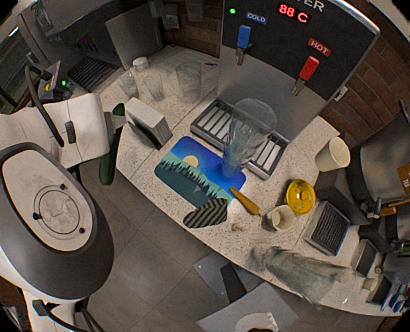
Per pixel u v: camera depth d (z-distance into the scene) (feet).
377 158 0.759
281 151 1.702
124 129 1.852
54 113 0.302
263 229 1.455
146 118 1.409
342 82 0.688
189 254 3.936
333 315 2.554
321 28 0.490
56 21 0.583
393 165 0.567
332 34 0.469
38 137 0.246
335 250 1.200
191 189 1.596
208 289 3.560
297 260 1.315
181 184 1.613
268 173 1.509
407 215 0.558
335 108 1.679
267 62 1.018
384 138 0.679
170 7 1.732
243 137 1.641
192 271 3.761
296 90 0.884
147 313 3.163
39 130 0.249
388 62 0.492
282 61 0.922
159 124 1.428
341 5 0.243
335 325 2.218
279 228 1.306
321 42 0.577
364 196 0.954
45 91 0.324
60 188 0.209
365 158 0.923
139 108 1.456
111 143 0.929
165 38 2.562
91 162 4.855
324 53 0.627
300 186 1.366
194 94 2.022
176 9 1.742
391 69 0.512
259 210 1.522
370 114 1.220
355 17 0.238
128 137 1.810
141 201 4.430
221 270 3.590
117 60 2.064
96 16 1.025
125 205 4.379
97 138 0.391
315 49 0.654
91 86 2.033
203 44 2.280
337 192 1.186
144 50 2.234
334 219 1.320
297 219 1.473
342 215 1.322
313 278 1.210
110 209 4.321
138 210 4.339
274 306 1.324
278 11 0.574
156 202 1.554
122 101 2.023
